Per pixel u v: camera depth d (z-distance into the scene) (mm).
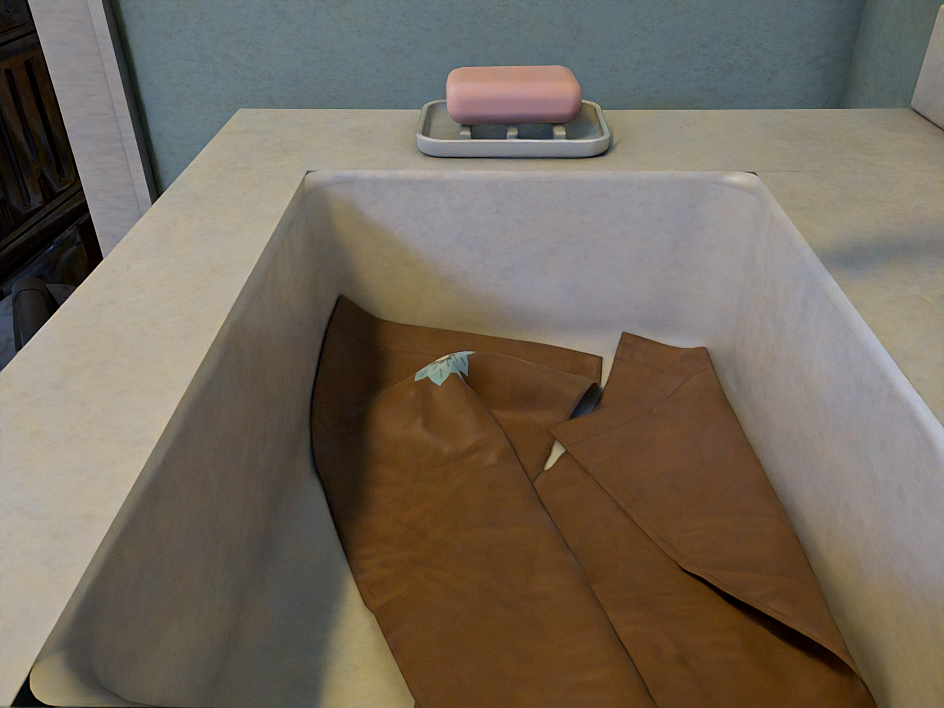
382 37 724
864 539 330
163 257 400
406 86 747
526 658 348
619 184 495
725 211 495
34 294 1142
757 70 732
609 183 495
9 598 225
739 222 490
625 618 372
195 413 305
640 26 714
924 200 453
